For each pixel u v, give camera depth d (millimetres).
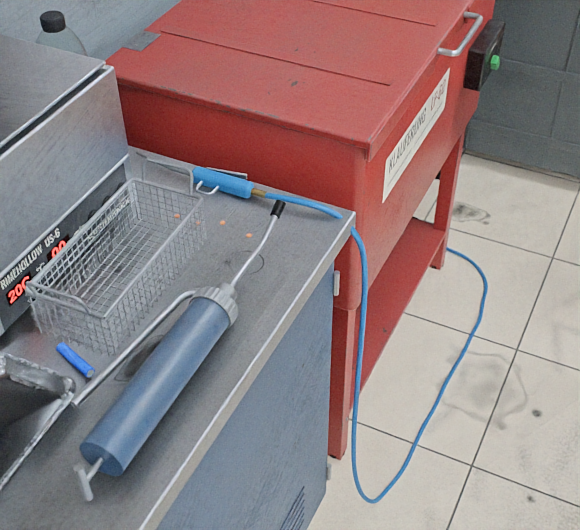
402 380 2214
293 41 1582
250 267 1233
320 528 1906
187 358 1041
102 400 1059
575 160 2696
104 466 963
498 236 2626
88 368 1079
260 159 1487
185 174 1382
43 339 1135
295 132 1411
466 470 2012
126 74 1502
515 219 2685
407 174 1687
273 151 1461
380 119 1387
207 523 1185
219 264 1239
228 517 1265
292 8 1680
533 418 2120
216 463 1144
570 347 2290
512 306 2405
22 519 939
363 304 1438
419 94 1582
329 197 1471
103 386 1075
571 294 2437
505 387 2193
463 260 2548
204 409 1047
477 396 2173
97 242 1222
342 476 2004
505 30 2523
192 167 1414
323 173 1441
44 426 995
